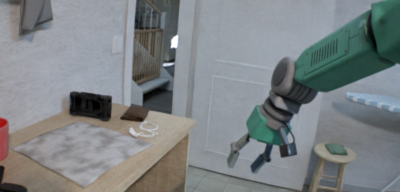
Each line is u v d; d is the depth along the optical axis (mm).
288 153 547
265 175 2453
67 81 1122
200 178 2498
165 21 4834
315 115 2209
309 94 551
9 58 828
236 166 2524
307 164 2309
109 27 1320
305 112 2231
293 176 2371
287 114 582
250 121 627
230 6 2250
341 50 414
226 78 2383
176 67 2549
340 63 412
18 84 884
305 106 2222
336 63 421
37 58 948
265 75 2278
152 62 5052
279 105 569
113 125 1045
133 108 1150
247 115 2395
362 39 367
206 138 2556
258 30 2220
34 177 665
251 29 2236
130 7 1421
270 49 2221
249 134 614
